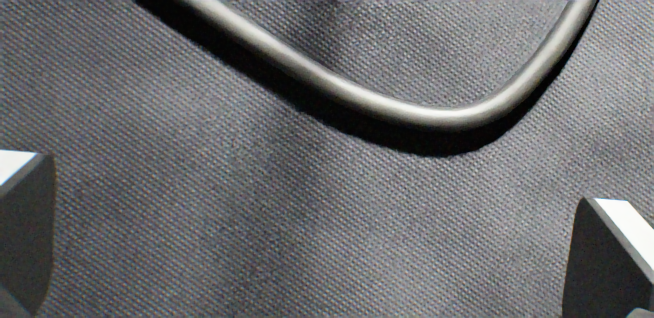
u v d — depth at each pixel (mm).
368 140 305
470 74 311
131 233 292
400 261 303
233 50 301
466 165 309
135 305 291
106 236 291
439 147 308
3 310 76
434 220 306
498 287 307
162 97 297
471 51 312
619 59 319
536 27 316
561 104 315
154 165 295
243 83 301
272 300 297
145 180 294
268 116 301
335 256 300
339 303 299
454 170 308
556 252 310
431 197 306
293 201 300
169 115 297
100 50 295
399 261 303
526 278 308
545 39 311
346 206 302
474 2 313
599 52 318
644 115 318
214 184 297
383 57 308
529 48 315
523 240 309
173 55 298
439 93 309
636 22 321
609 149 316
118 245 291
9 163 130
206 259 295
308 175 301
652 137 318
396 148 306
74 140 292
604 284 135
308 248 299
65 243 289
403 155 306
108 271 290
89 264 290
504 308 307
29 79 292
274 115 301
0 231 118
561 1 318
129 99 295
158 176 295
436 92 309
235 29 294
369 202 303
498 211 309
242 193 298
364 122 305
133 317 290
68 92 293
